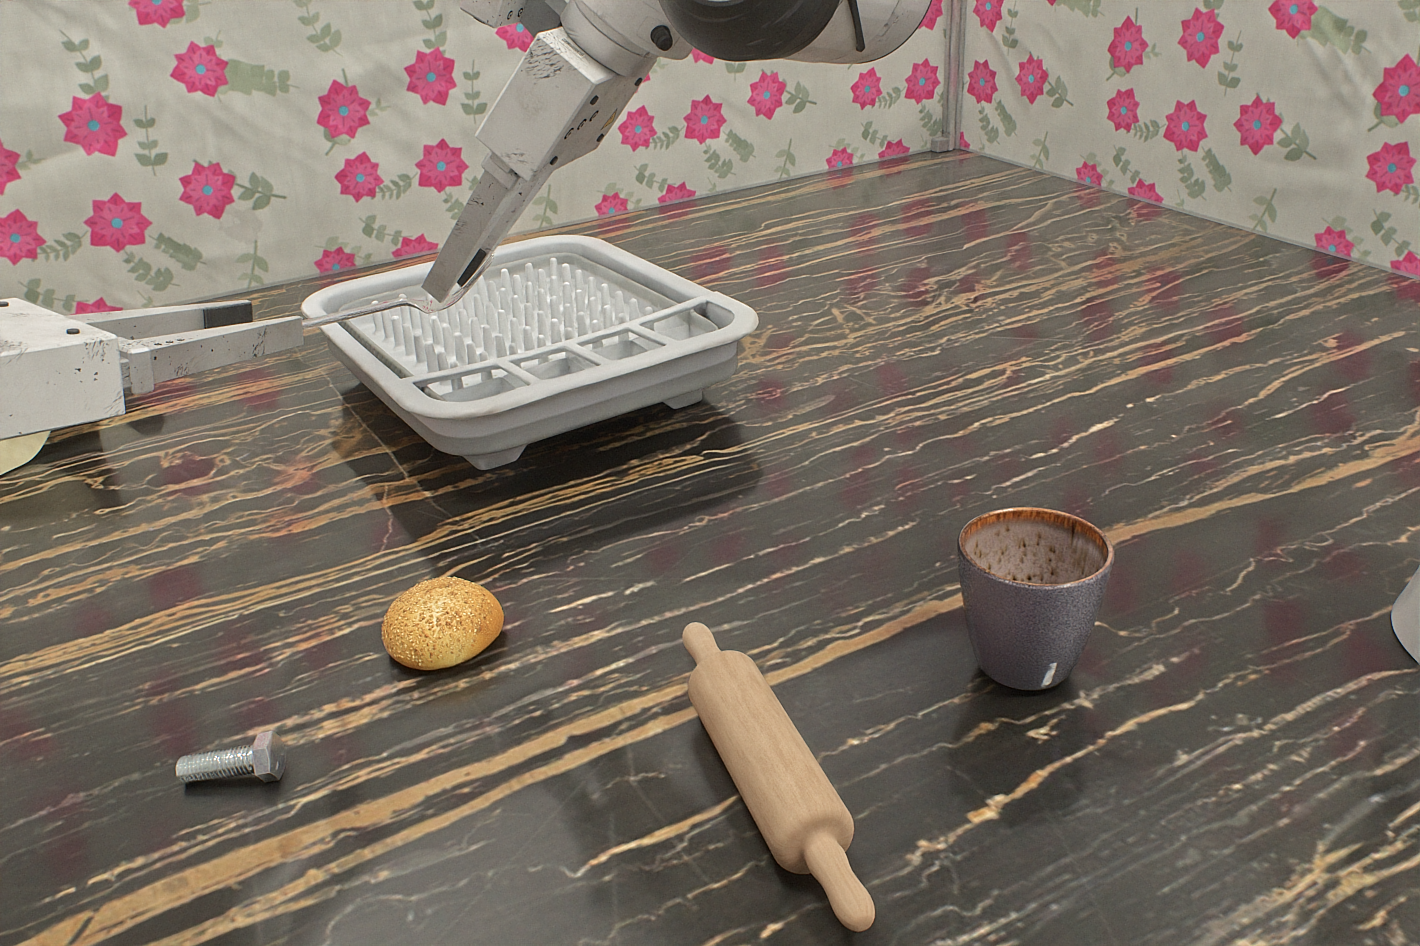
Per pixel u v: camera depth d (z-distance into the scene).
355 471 0.987
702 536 0.874
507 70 1.438
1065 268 1.329
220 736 0.705
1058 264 1.341
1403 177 1.235
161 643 0.789
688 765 0.666
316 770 0.676
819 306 1.263
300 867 0.613
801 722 0.692
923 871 0.592
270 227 1.373
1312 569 0.803
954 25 1.710
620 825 0.629
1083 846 0.602
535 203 1.521
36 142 1.227
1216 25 1.373
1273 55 1.322
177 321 0.721
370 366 0.990
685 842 0.616
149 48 1.245
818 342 1.179
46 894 0.605
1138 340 1.147
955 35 1.716
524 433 0.944
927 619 0.774
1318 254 1.330
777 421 1.032
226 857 0.622
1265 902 0.566
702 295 1.096
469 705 0.719
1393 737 0.659
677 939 0.563
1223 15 1.362
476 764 0.674
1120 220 1.467
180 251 1.335
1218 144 1.413
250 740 0.701
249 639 0.789
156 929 0.583
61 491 0.981
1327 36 1.264
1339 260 1.311
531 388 0.927
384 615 0.805
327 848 0.624
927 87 1.751
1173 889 0.576
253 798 0.659
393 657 0.751
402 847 0.622
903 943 0.556
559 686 0.731
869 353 1.149
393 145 1.406
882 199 1.590
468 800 0.650
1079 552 0.710
